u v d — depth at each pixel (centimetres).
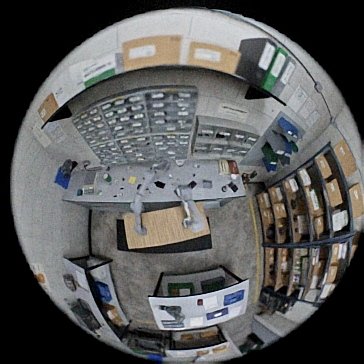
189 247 160.0
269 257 144.4
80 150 70.8
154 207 127.1
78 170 99.3
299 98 29.7
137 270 129.6
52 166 54.1
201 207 107.1
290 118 54.7
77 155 74.8
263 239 166.2
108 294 72.9
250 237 175.0
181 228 96.5
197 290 113.0
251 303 101.1
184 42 15.5
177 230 95.2
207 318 47.2
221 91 49.0
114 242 143.3
